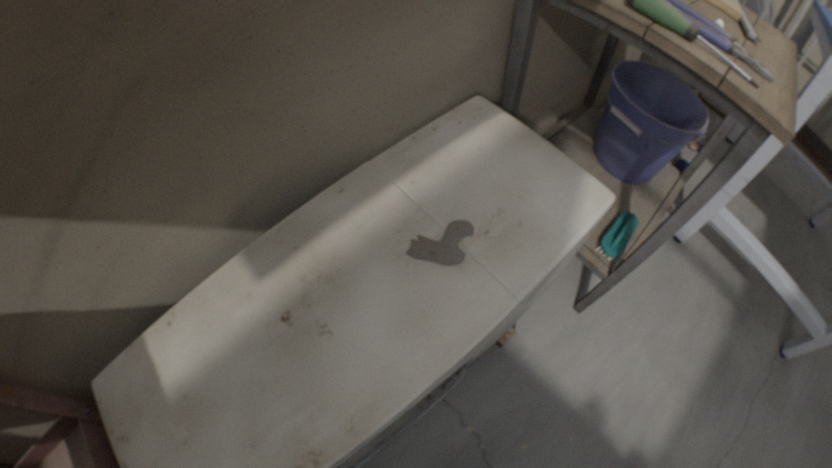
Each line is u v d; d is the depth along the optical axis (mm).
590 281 955
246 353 360
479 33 507
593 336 879
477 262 406
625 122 669
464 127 510
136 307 391
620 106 683
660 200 813
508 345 882
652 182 841
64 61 161
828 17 375
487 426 787
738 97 271
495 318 374
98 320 345
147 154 283
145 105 249
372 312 381
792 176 1155
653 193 824
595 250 749
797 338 720
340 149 497
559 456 738
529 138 497
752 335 828
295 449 312
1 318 212
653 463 698
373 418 328
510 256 408
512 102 625
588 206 438
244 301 390
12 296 218
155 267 381
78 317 315
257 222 476
